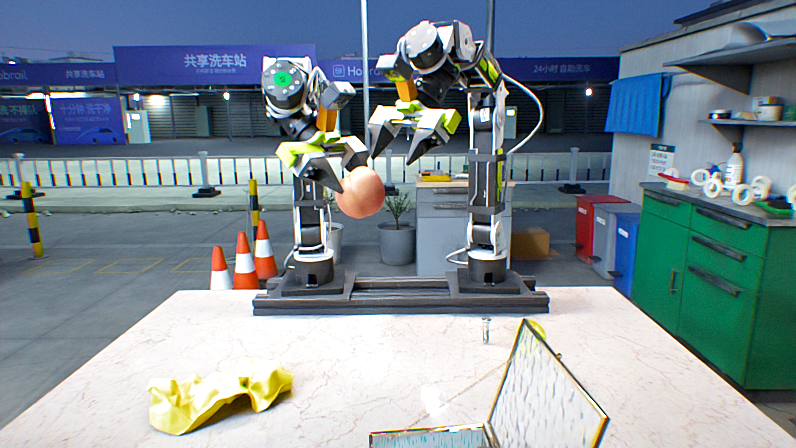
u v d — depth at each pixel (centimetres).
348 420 72.4
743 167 290.9
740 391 230.7
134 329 104.1
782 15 259.8
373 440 61.2
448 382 82.3
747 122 254.0
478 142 105.5
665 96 376.8
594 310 111.4
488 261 110.7
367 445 66.9
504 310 110.0
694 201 253.1
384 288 122.0
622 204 404.7
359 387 81.1
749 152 285.7
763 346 217.0
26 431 70.7
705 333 248.0
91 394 79.9
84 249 498.4
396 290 121.4
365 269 424.3
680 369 85.6
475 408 75.0
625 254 352.3
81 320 324.4
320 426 71.1
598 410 41.3
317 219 109.3
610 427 70.1
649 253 304.1
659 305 292.7
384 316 109.4
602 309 112.0
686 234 263.9
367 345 95.8
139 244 515.5
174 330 103.4
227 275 320.9
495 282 112.0
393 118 82.9
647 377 83.2
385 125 82.7
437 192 334.6
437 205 336.7
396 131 84.7
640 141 417.4
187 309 114.6
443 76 80.3
